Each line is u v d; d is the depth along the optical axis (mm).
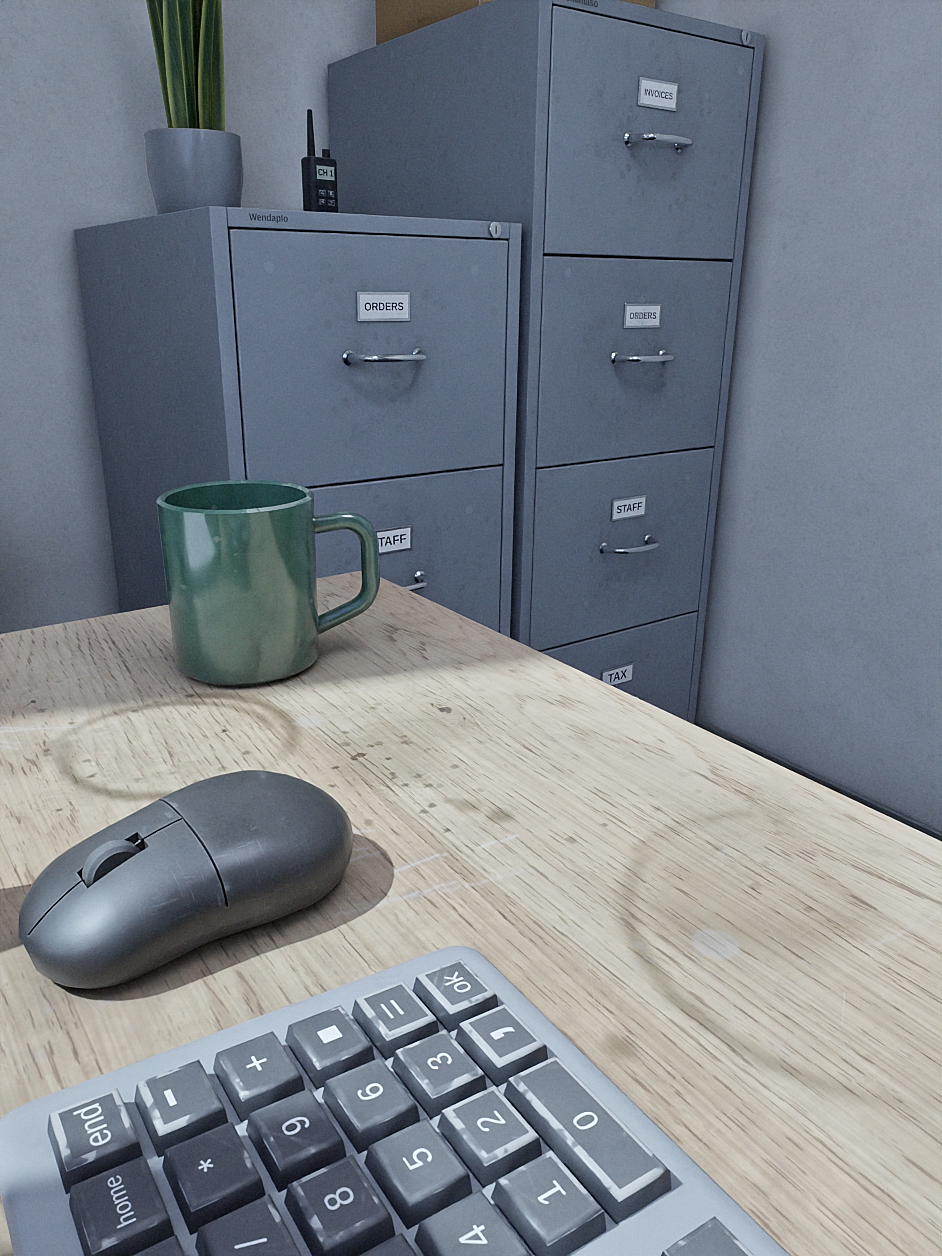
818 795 397
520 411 1476
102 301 1530
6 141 1514
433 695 492
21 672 518
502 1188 199
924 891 334
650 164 1463
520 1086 225
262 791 324
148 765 418
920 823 1586
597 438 1563
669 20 1407
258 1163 208
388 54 1584
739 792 399
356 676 515
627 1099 231
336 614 533
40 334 1621
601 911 322
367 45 1800
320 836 314
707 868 346
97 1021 272
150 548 1572
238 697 488
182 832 300
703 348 1645
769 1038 268
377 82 1626
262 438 1229
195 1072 224
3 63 1482
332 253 1212
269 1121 212
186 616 489
